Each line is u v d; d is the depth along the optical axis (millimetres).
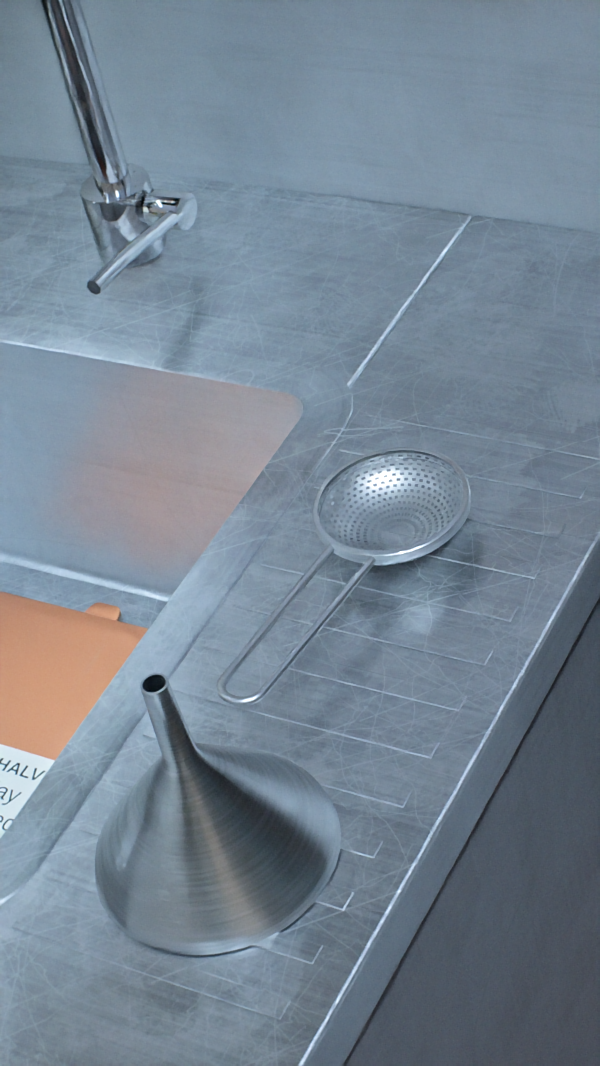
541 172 1208
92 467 1284
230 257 1260
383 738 959
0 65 1337
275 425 1178
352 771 949
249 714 985
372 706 976
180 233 1288
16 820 957
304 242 1259
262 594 1042
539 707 1005
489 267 1211
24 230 1322
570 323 1161
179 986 877
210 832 878
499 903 1066
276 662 1005
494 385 1132
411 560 1023
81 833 947
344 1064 926
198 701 996
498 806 1037
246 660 1011
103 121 1211
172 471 1251
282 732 973
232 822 881
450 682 980
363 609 1024
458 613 1011
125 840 898
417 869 906
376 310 1197
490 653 987
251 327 1205
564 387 1121
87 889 921
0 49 1326
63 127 1354
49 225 1321
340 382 1152
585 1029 1248
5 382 1262
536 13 1128
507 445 1094
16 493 1341
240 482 1229
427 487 1068
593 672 1127
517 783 1055
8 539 1384
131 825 895
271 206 1294
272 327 1201
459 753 947
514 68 1162
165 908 884
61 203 1338
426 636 1002
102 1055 856
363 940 880
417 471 1071
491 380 1135
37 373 1241
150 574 1338
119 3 1254
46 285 1271
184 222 1241
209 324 1214
